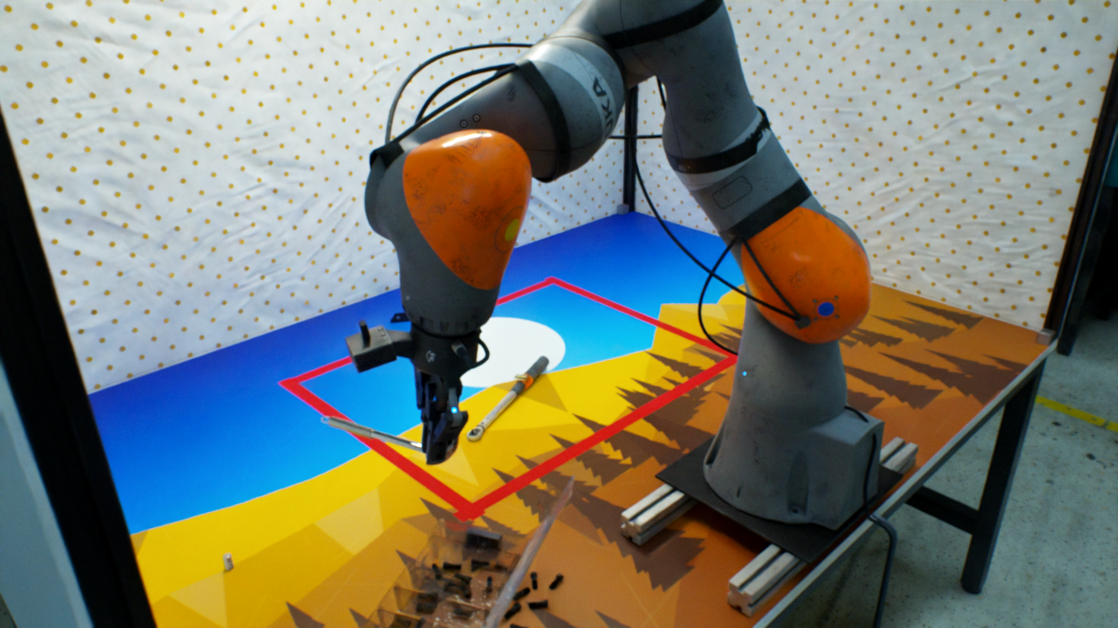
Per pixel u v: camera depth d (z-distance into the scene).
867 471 1.222
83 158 1.548
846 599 2.156
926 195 1.985
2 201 0.363
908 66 1.922
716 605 1.155
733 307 2.027
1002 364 1.761
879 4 1.926
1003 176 1.847
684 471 1.357
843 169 2.120
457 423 0.875
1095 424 2.879
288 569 1.227
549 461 1.463
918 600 2.151
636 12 0.977
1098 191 1.716
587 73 0.890
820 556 1.241
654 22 0.972
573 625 1.125
